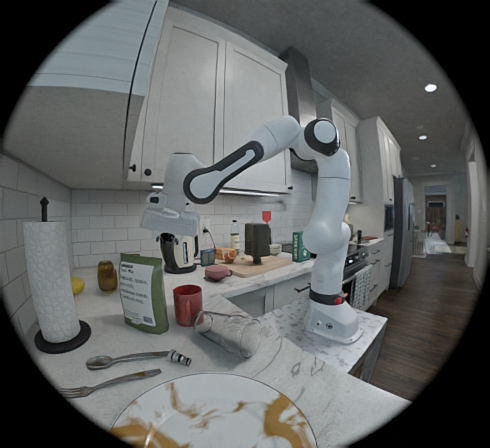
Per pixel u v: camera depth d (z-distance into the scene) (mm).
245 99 1129
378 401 188
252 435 164
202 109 961
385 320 561
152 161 818
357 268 1392
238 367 318
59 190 654
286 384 268
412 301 1937
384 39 1169
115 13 154
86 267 889
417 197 6455
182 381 250
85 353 289
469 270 2416
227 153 1052
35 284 266
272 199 1709
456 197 5525
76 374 225
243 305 797
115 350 325
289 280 960
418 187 6393
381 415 160
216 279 805
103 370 258
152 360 317
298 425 167
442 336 1112
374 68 1635
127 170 580
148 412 181
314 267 617
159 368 295
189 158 552
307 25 1244
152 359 320
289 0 994
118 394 214
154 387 227
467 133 2216
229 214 1447
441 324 1286
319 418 187
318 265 607
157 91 805
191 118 927
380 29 1067
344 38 1314
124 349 335
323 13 1072
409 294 2151
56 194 619
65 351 270
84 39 141
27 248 263
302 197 1971
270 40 1490
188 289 528
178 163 539
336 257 599
